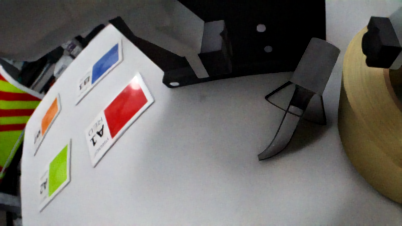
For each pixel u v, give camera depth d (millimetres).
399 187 105
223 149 156
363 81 98
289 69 158
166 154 165
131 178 167
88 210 172
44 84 1857
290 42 139
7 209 260
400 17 65
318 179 141
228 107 163
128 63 206
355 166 135
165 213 154
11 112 844
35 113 256
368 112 94
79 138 197
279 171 146
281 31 128
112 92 200
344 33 162
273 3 104
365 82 97
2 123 824
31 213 198
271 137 152
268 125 154
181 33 59
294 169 145
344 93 102
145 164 167
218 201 149
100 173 177
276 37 134
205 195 151
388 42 69
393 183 106
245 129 157
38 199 198
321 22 118
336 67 156
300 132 149
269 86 161
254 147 152
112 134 181
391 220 128
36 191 203
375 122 93
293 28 125
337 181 138
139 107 180
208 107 167
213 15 111
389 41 69
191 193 154
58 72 957
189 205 152
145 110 180
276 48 146
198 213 150
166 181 160
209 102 168
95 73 217
